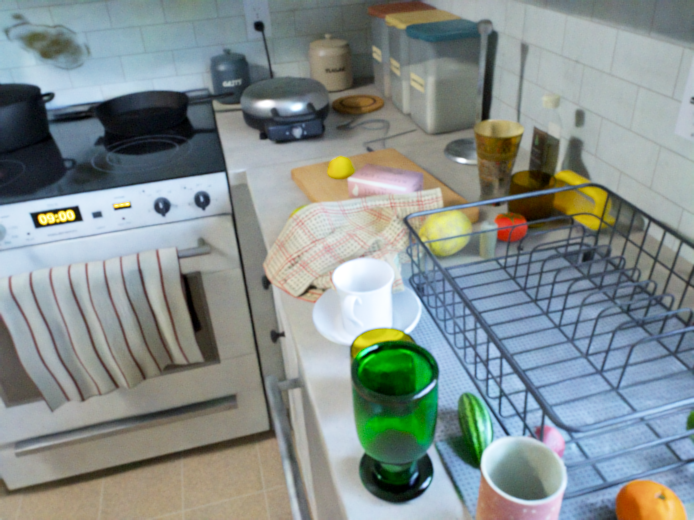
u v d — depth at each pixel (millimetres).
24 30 1624
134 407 1599
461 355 758
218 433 1739
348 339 785
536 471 527
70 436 1575
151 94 1739
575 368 726
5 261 1300
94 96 1757
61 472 1661
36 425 1547
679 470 593
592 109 1077
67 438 1570
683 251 922
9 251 1292
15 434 1544
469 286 848
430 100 1397
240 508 1618
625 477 562
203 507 1627
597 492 577
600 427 493
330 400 706
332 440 654
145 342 1417
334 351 781
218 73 1703
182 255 1337
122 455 1687
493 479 539
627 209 1033
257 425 1763
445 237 868
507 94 1370
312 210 986
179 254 1335
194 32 1738
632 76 962
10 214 1253
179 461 1766
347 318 734
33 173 1364
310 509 1604
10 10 1592
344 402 702
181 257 1339
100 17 1655
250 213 1429
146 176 1311
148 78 1770
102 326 1351
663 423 646
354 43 1874
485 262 904
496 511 485
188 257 1346
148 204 1320
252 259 1495
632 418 498
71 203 1274
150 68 1757
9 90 1507
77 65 1702
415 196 1059
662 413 658
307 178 1212
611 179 1061
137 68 1748
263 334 1625
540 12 1181
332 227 992
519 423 657
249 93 1476
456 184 1200
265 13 1757
